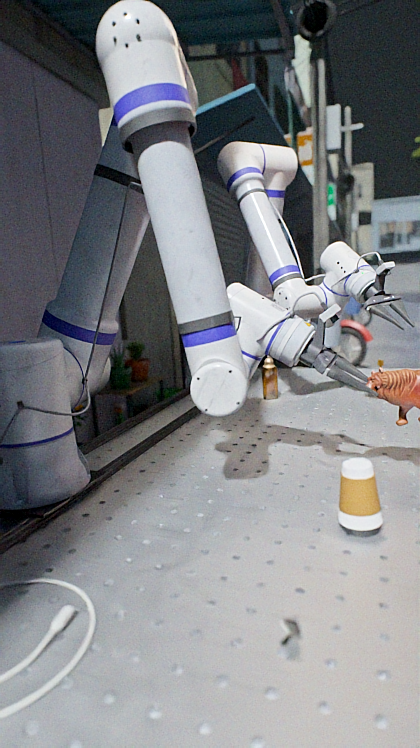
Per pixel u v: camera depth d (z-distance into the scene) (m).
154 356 4.072
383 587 0.566
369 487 0.671
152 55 0.680
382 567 0.606
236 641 0.499
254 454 1.050
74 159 2.950
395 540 0.667
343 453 1.021
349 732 0.384
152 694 0.434
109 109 4.124
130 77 0.684
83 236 0.889
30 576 0.635
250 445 1.112
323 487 0.857
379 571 0.598
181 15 2.578
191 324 0.762
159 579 0.611
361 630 0.498
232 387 0.764
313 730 0.388
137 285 3.767
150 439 1.142
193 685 0.441
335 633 0.496
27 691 0.446
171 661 0.472
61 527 0.768
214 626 0.519
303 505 0.792
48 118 2.705
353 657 0.462
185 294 0.755
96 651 0.492
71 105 2.915
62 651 0.495
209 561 0.645
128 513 0.803
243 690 0.432
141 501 0.847
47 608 0.566
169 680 0.449
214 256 0.762
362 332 5.450
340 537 0.684
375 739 0.377
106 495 0.882
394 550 0.642
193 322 0.760
